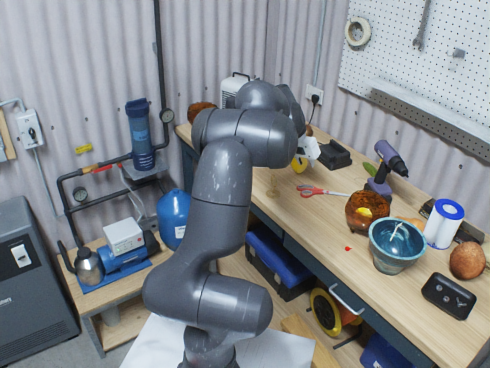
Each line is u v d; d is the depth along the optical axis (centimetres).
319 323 170.2
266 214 139.0
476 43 104.6
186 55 166.9
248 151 66.7
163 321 102.7
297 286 180.8
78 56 139.1
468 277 101.3
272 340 99.1
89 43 139.1
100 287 160.6
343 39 153.6
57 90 140.0
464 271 100.4
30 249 138.8
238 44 180.8
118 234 157.7
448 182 134.1
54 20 126.0
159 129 178.7
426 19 114.5
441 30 113.4
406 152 147.6
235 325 63.8
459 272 101.8
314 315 173.2
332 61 163.8
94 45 141.0
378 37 135.8
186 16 157.1
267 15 182.4
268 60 196.4
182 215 165.1
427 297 98.3
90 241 186.1
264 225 206.1
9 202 144.3
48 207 161.9
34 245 139.3
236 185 63.9
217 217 63.5
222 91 173.8
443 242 114.8
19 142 141.1
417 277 107.2
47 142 147.3
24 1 115.7
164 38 157.3
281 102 80.6
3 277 136.3
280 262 184.0
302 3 165.9
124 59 150.7
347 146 170.3
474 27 103.2
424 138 137.3
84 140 157.8
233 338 66.5
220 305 64.2
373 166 150.2
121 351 176.6
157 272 68.2
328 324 160.6
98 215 181.5
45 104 140.5
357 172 153.0
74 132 154.2
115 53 147.7
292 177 148.4
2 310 143.0
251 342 98.4
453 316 93.8
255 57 192.9
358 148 168.6
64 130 149.8
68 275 165.1
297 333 162.5
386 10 128.4
